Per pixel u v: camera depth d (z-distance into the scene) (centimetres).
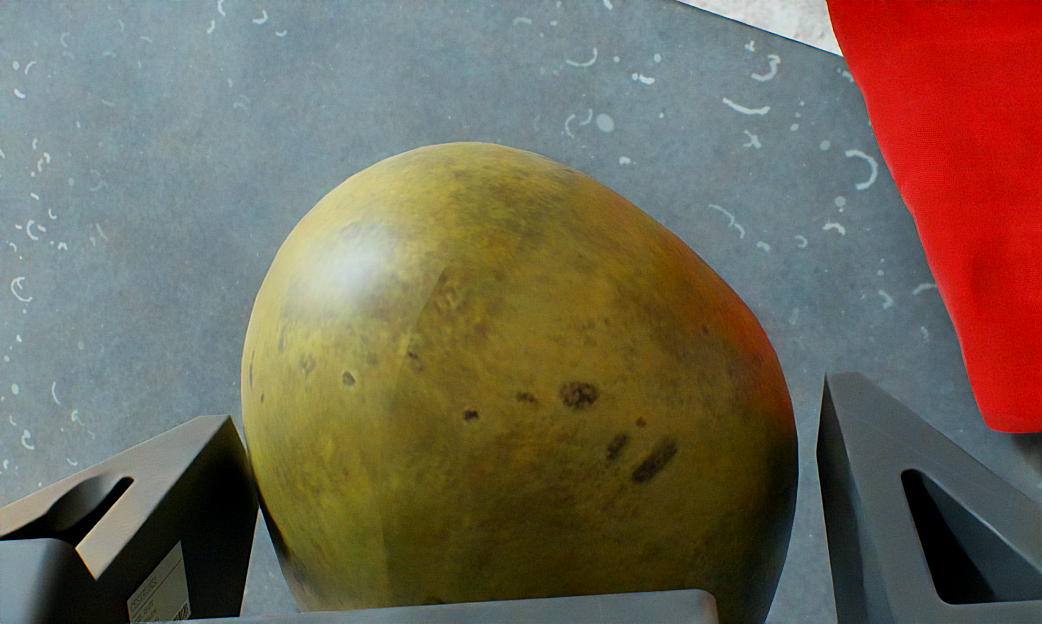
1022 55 24.4
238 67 32.6
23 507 12.4
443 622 9.2
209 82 33.0
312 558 13.0
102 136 34.7
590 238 12.6
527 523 12.2
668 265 13.1
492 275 11.9
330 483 12.3
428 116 30.4
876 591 12.3
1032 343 24.3
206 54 33.0
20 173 36.2
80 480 13.0
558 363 12.0
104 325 35.4
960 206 24.5
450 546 12.1
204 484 13.6
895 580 11.9
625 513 12.5
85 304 35.6
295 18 31.7
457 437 11.8
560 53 28.8
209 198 33.4
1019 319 24.3
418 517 12.0
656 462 12.6
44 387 36.6
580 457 12.2
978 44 24.5
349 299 12.0
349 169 31.5
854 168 26.3
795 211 26.9
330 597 13.2
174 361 34.4
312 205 32.1
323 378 12.1
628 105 28.3
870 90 25.1
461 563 12.2
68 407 36.2
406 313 11.8
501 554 12.2
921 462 13.1
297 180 32.2
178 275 34.1
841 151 26.4
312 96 31.7
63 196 35.5
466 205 12.3
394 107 30.8
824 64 26.4
